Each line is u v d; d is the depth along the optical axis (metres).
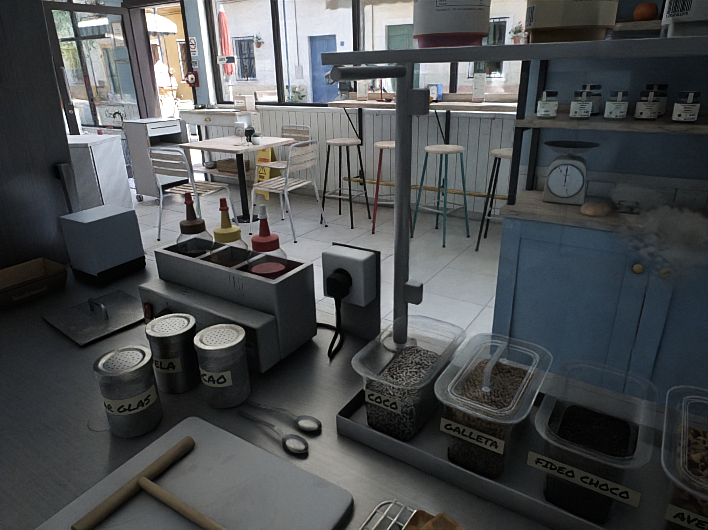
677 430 0.504
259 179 5.435
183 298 0.826
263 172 5.385
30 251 1.150
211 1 5.578
